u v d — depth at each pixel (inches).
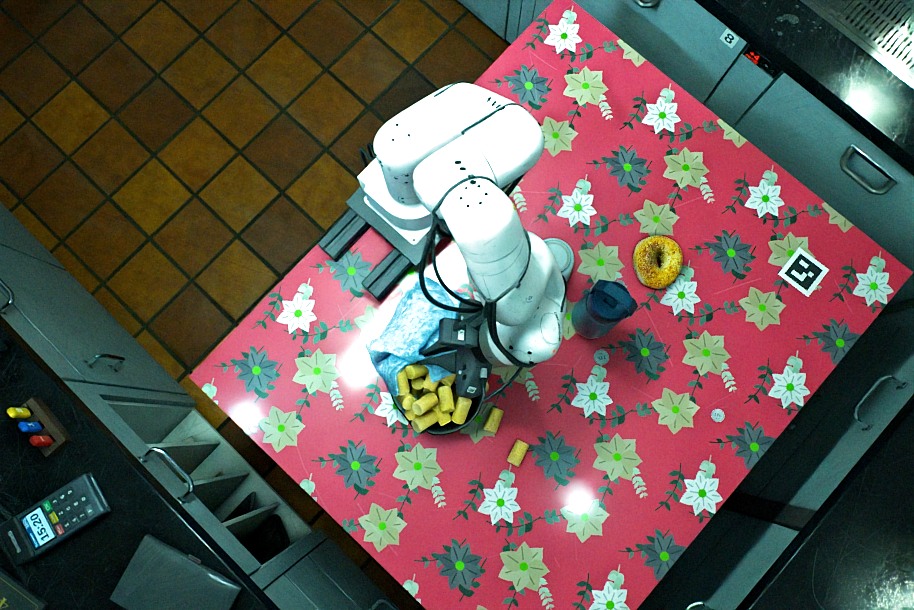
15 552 45.10
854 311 49.44
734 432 48.04
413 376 45.20
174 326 85.85
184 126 90.51
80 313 71.09
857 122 52.05
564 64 53.00
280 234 87.77
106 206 88.65
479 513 47.27
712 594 53.75
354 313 49.78
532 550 46.81
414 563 46.74
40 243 81.36
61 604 45.85
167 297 86.46
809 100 55.65
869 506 46.42
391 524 47.20
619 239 50.54
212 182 89.08
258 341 49.50
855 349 67.87
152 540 45.60
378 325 49.61
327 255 50.55
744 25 52.88
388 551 46.90
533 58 53.11
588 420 48.29
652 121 52.11
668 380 48.71
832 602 45.39
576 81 52.74
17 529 45.35
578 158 51.66
